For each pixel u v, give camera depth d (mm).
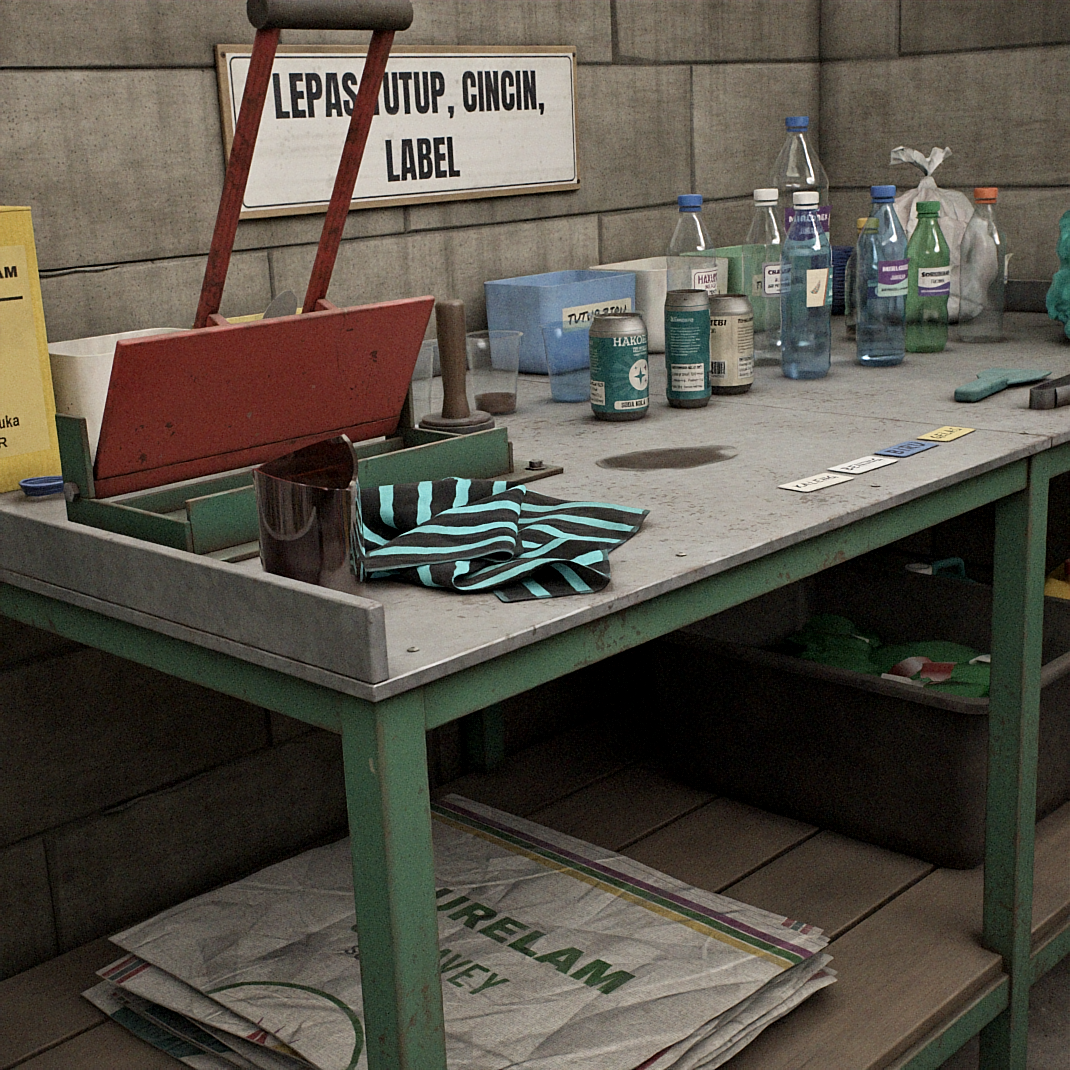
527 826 1945
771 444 1617
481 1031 1506
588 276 2266
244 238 1914
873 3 2636
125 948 1699
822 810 2056
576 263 2351
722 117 2549
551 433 1725
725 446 1617
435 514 1262
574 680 2489
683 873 1963
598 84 2327
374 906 1036
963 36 2538
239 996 1588
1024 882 1725
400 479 1408
